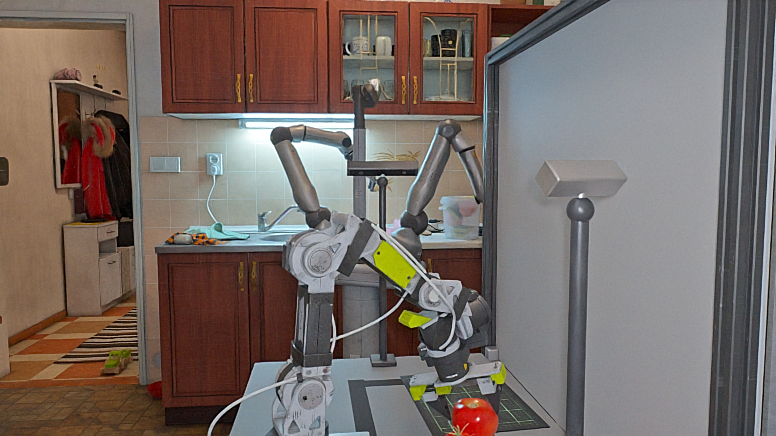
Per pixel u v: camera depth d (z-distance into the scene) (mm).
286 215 3106
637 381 778
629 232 794
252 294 2559
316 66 2757
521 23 3134
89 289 4541
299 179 2318
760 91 539
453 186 3178
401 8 2768
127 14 2943
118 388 3055
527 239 1192
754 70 534
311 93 2767
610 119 843
